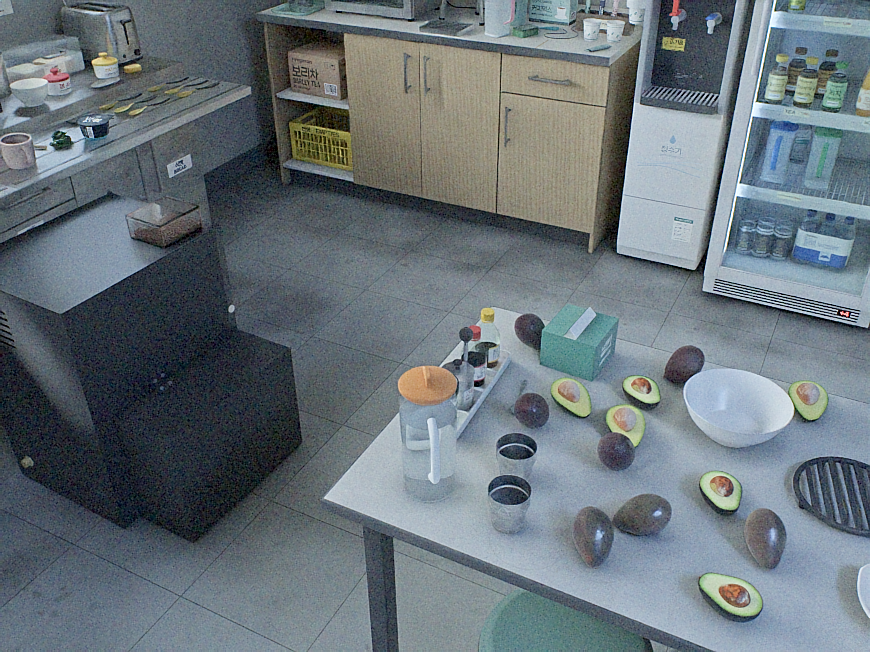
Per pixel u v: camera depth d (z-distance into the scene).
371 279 3.677
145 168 3.293
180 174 3.473
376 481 1.537
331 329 3.347
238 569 2.337
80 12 3.203
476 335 1.698
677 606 1.300
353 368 3.125
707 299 3.511
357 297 3.551
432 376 1.408
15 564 2.359
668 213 3.575
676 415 1.687
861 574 1.309
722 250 3.345
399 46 3.771
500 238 3.991
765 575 1.349
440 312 3.446
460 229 4.074
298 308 3.482
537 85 3.556
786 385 1.766
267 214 4.234
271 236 4.030
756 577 1.346
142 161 3.270
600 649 1.569
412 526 1.444
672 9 3.290
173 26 3.969
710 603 1.277
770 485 1.519
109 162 3.126
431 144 3.946
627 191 3.613
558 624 1.616
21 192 2.456
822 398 1.676
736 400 1.681
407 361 3.159
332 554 2.379
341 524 2.474
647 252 3.725
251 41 4.482
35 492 2.597
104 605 2.239
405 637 2.147
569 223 3.810
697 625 1.271
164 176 3.395
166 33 3.941
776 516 1.362
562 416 1.688
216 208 4.298
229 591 2.274
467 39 3.583
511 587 2.276
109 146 2.721
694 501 1.487
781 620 1.277
